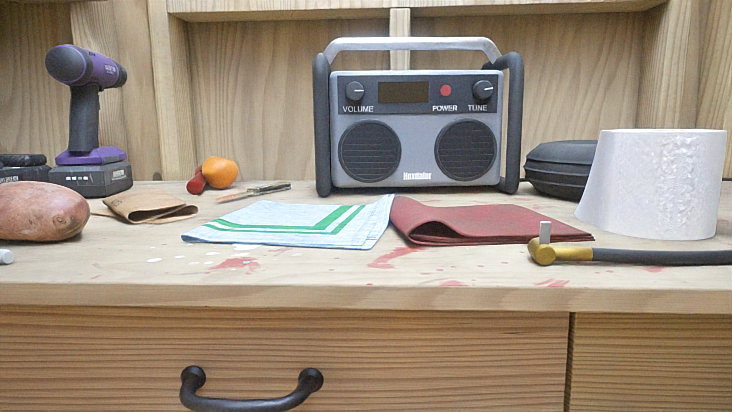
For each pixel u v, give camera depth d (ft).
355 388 1.272
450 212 1.854
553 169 2.190
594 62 3.131
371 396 1.273
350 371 1.264
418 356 1.245
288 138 3.340
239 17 3.093
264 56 3.251
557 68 3.151
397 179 2.400
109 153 2.547
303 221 1.741
